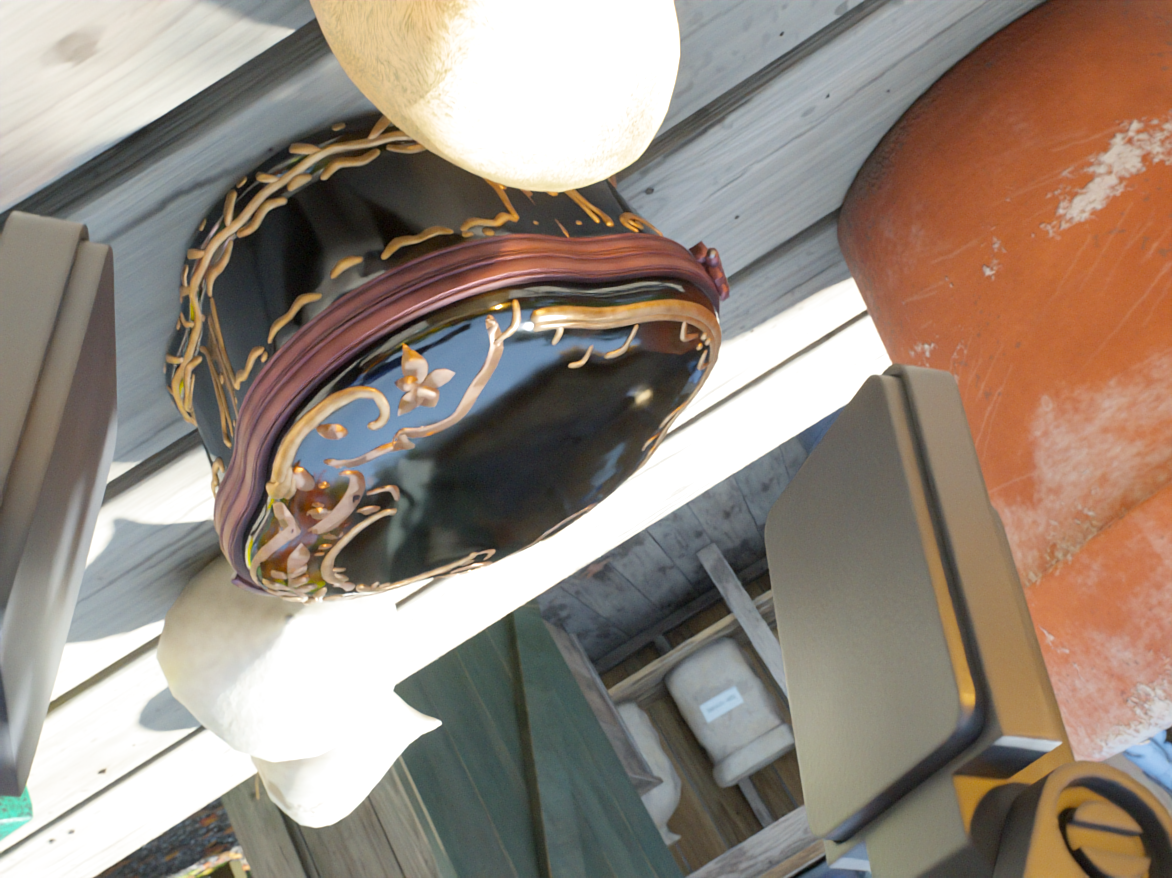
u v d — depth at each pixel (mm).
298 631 274
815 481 131
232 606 285
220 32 176
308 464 192
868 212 306
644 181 263
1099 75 272
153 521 278
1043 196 267
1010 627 104
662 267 211
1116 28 277
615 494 417
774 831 3391
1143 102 265
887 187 298
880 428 119
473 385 192
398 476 203
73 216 192
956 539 108
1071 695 265
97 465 115
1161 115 262
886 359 443
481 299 186
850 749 116
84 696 338
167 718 380
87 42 168
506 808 1709
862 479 121
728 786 4007
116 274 206
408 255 188
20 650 91
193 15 172
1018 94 278
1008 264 270
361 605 296
